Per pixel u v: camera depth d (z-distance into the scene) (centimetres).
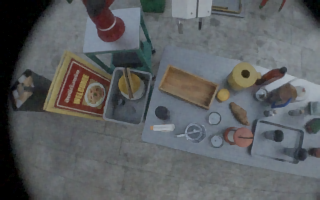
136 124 103.0
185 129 77.8
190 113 84.5
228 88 85.4
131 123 103.1
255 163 81.5
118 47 99.0
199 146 82.8
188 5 37.3
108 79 131.3
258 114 83.9
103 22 83.2
